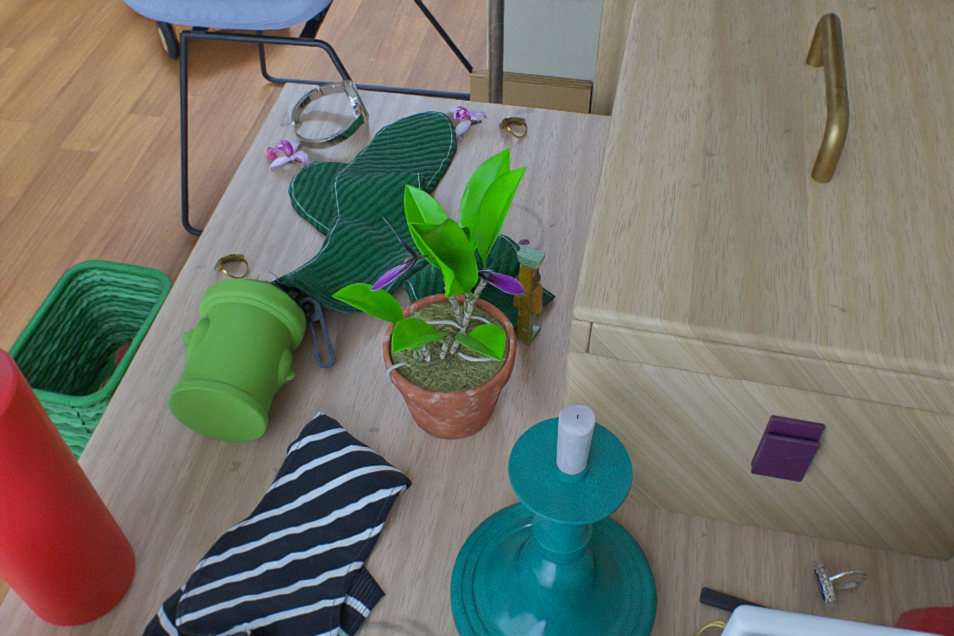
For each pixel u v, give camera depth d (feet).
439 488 1.606
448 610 1.458
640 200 1.379
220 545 1.523
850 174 1.418
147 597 1.472
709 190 1.393
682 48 1.652
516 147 2.233
